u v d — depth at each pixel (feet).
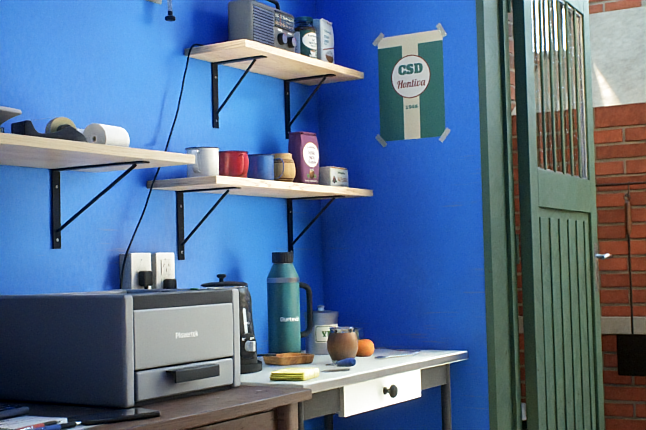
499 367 10.144
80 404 6.740
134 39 8.762
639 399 14.607
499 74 10.495
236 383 7.520
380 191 10.770
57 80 8.001
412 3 10.642
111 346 6.613
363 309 10.833
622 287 14.793
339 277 10.991
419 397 10.477
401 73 10.682
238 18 9.437
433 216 10.455
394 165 10.695
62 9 8.080
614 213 14.859
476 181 10.228
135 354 6.641
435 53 10.492
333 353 9.143
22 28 7.729
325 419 10.673
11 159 7.149
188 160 7.718
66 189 8.027
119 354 6.577
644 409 14.568
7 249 7.512
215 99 9.635
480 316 10.167
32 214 7.726
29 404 6.909
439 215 10.421
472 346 10.201
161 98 9.019
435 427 10.378
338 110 11.055
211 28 9.662
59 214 7.931
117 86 8.561
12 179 7.581
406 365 9.028
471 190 10.253
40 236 7.782
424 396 10.449
